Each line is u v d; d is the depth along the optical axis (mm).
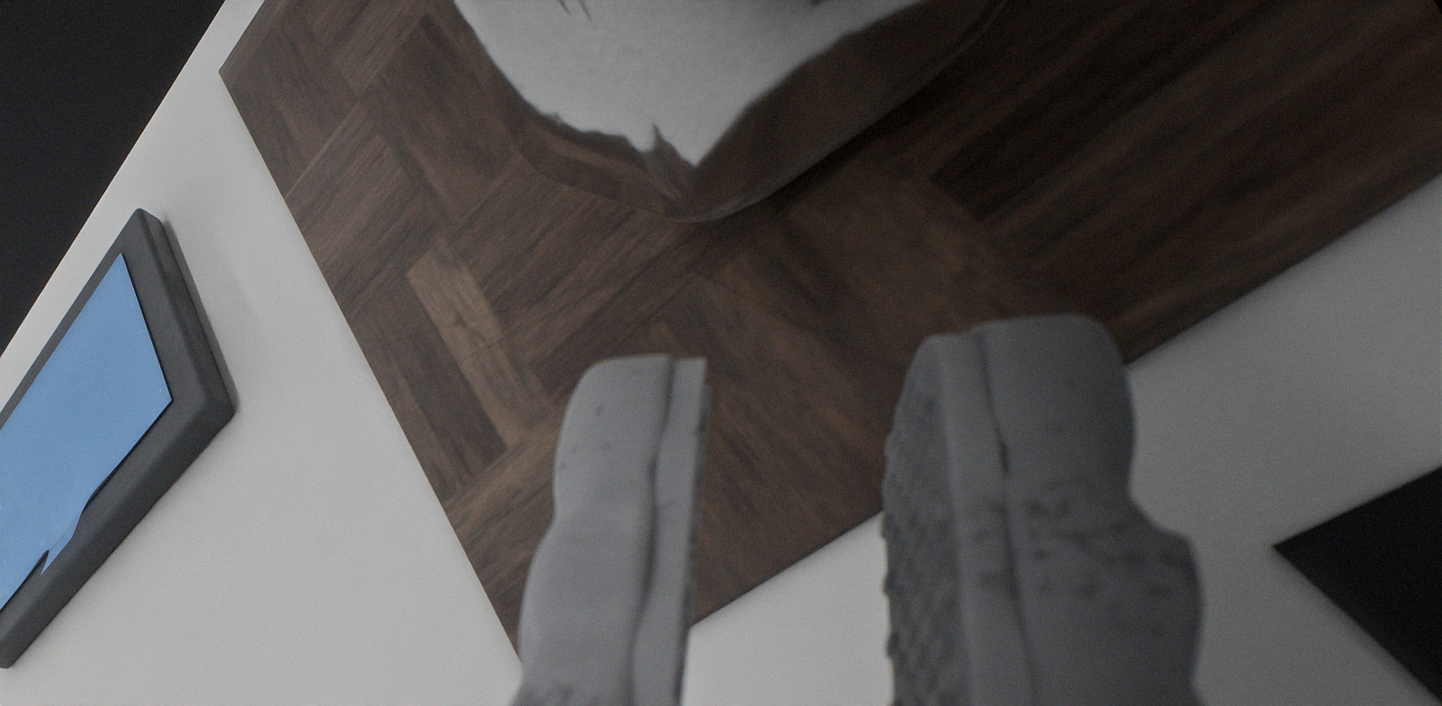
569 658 79
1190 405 136
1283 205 130
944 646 71
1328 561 124
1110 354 79
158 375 329
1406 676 118
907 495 90
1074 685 63
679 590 79
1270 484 129
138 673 338
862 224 171
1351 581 122
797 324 177
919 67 142
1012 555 70
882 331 166
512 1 138
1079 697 62
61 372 388
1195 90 139
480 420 232
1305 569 125
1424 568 117
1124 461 76
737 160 154
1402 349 122
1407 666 117
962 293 158
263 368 307
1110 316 143
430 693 235
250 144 332
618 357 205
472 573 231
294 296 300
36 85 785
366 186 277
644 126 149
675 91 143
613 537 84
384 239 268
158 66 839
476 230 242
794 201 181
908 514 86
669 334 197
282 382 299
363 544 261
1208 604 132
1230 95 136
